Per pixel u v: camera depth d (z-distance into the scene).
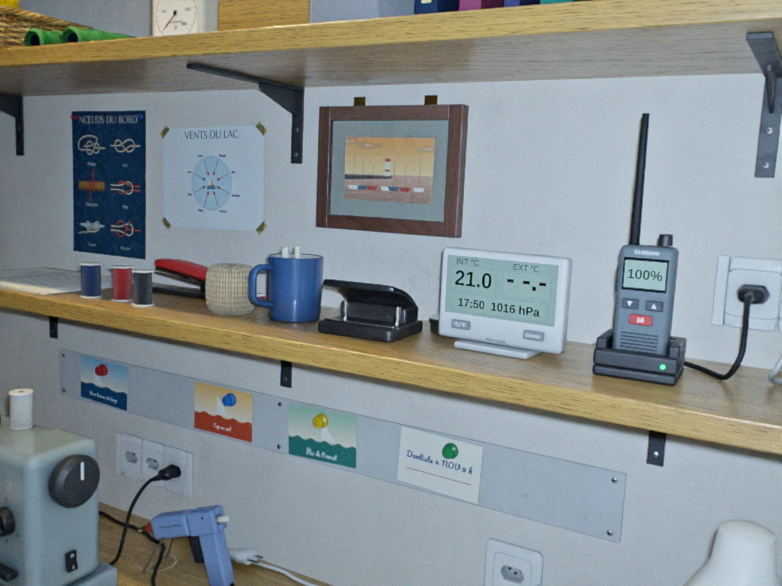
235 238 1.326
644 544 1.019
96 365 1.533
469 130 1.087
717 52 0.780
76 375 1.569
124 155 1.443
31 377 1.655
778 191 0.898
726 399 0.767
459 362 0.877
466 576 1.160
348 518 1.262
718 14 0.650
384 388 1.201
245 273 1.116
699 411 0.720
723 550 0.678
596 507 1.041
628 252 0.836
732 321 0.930
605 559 1.048
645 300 0.833
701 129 0.934
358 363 0.908
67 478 1.043
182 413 1.425
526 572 1.101
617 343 0.852
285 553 1.339
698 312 0.956
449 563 1.173
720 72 0.899
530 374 0.835
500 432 1.108
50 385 1.625
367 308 1.036
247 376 1.343
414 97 1.125
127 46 1.007
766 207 0.906
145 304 1.159
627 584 1.036
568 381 0.811
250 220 1.304
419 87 1.120
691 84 0.934
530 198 1.051
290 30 0.874
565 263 0.887
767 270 0.905
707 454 0.967
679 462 0.985
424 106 1.094
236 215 1.318
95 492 1.125
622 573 1.038
